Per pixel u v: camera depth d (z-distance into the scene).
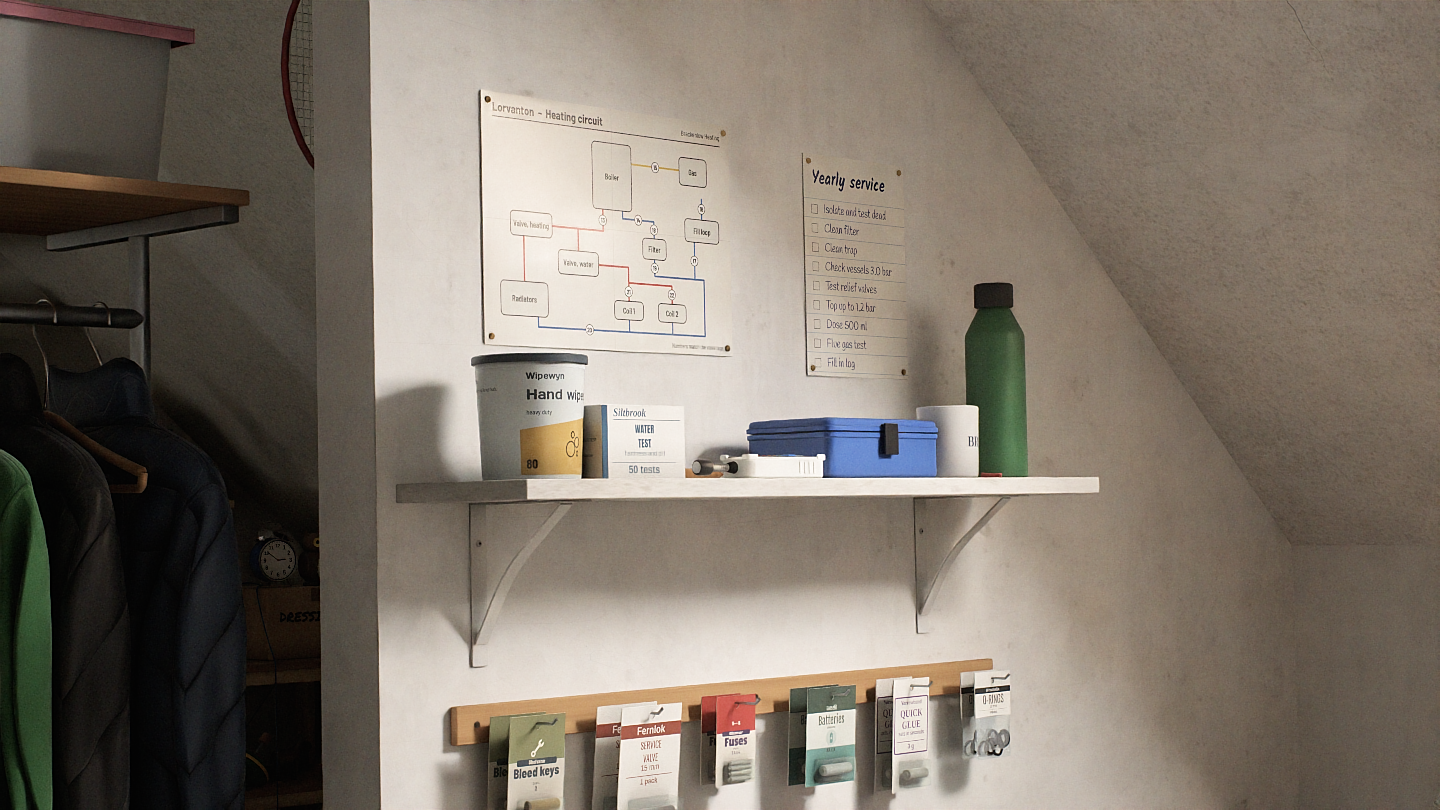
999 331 3.349
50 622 2.622
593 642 2.968
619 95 3.042
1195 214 3.591
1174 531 3.892
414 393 2.784
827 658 3.276
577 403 2.734
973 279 3.544
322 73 2.818
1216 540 3.979
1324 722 4.098
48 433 2.728
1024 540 3.604
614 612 2.995
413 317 2.788
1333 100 3.289
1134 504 3.814
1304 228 3.512
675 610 3.072
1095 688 3.717
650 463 2.814
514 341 2.894
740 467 2.910
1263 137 3.403
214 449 5.762
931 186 3.484
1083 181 3.643
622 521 3.012
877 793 3.338
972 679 3.436
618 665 2.996
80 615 2.643
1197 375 3.891
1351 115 3.296
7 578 2.591
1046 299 3.671
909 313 3.435
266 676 5.374
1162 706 3.845
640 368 3.047
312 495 5.724
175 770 2.779
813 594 3.261
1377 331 3.619
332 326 2.797
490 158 2.880
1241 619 4.022
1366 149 3.334
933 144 3.491
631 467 2.795
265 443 5.612
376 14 2.769
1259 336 3.747
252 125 4.547
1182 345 3.848
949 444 3.217
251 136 4.579
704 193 3.141
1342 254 3.520
